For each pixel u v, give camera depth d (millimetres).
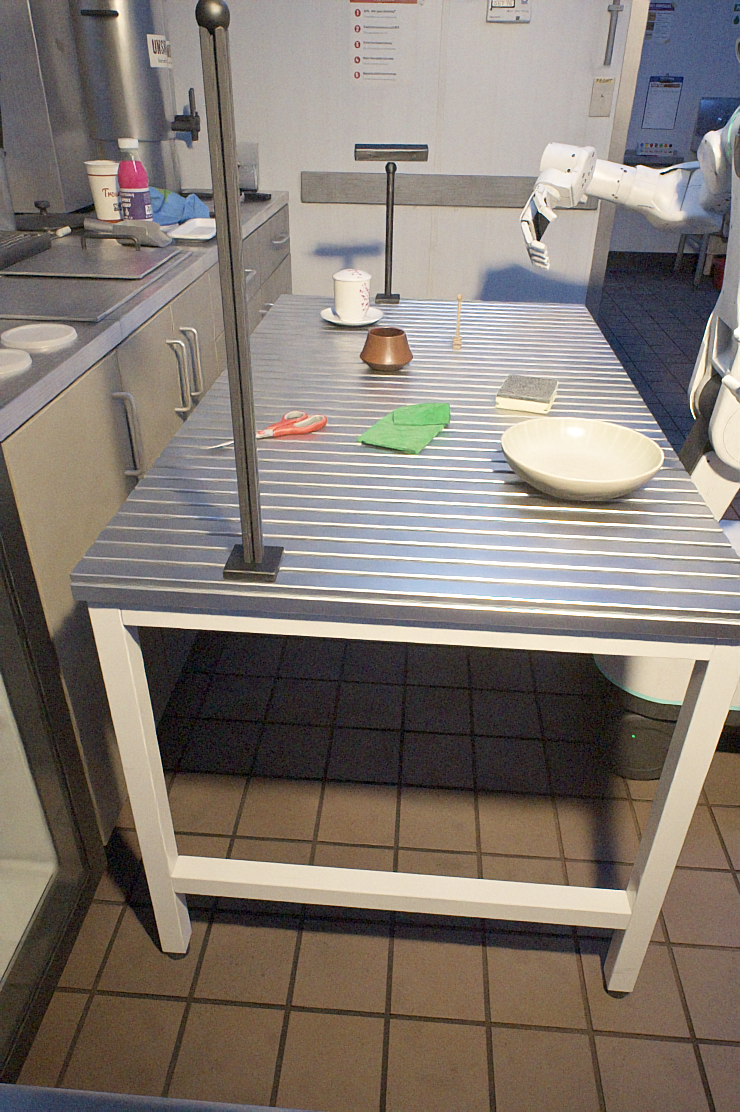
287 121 2684
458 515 1017
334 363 1547
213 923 1349
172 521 992
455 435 1244
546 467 1117
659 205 1696
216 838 1499
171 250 1715
